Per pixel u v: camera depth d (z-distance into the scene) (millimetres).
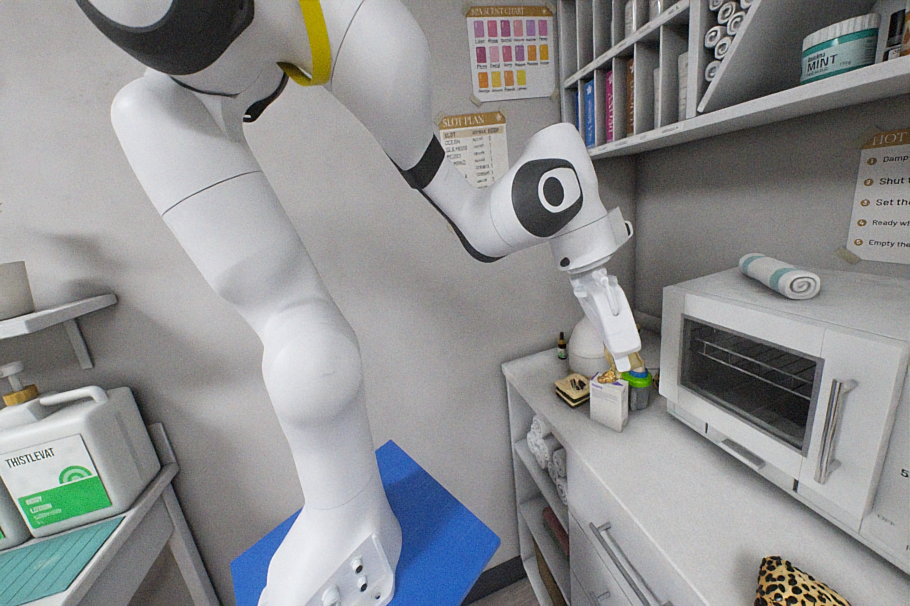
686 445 598
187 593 868
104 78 620
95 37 604
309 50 274
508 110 861
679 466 558
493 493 1103
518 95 858
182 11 205
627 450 610
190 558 803
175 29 208
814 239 620
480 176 873
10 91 584
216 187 286
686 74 574
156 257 703
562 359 968
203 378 777
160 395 757
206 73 252
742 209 737
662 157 918
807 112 552
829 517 423
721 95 520
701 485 518
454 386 978
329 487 385
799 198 632
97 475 614
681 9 532
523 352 1025
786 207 655
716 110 539
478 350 978
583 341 802
